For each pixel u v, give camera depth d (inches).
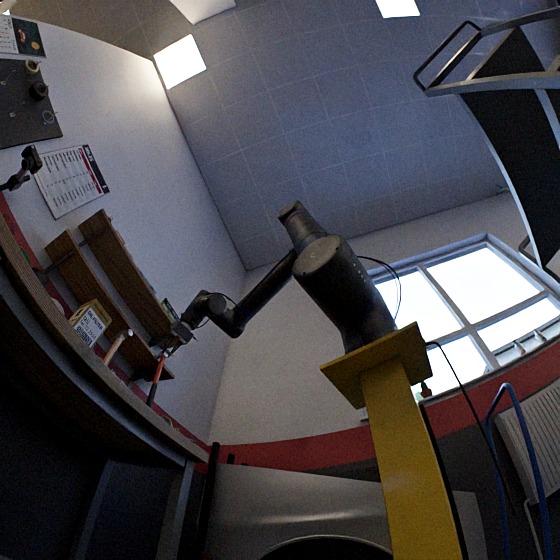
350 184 127.31
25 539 11.24
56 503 19.99
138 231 67.20
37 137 33.88
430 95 29.18
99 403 20.84
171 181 93.45
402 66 91.67
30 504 15.91
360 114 107.86
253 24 85.03
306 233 32.22
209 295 43.55
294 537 21.77
